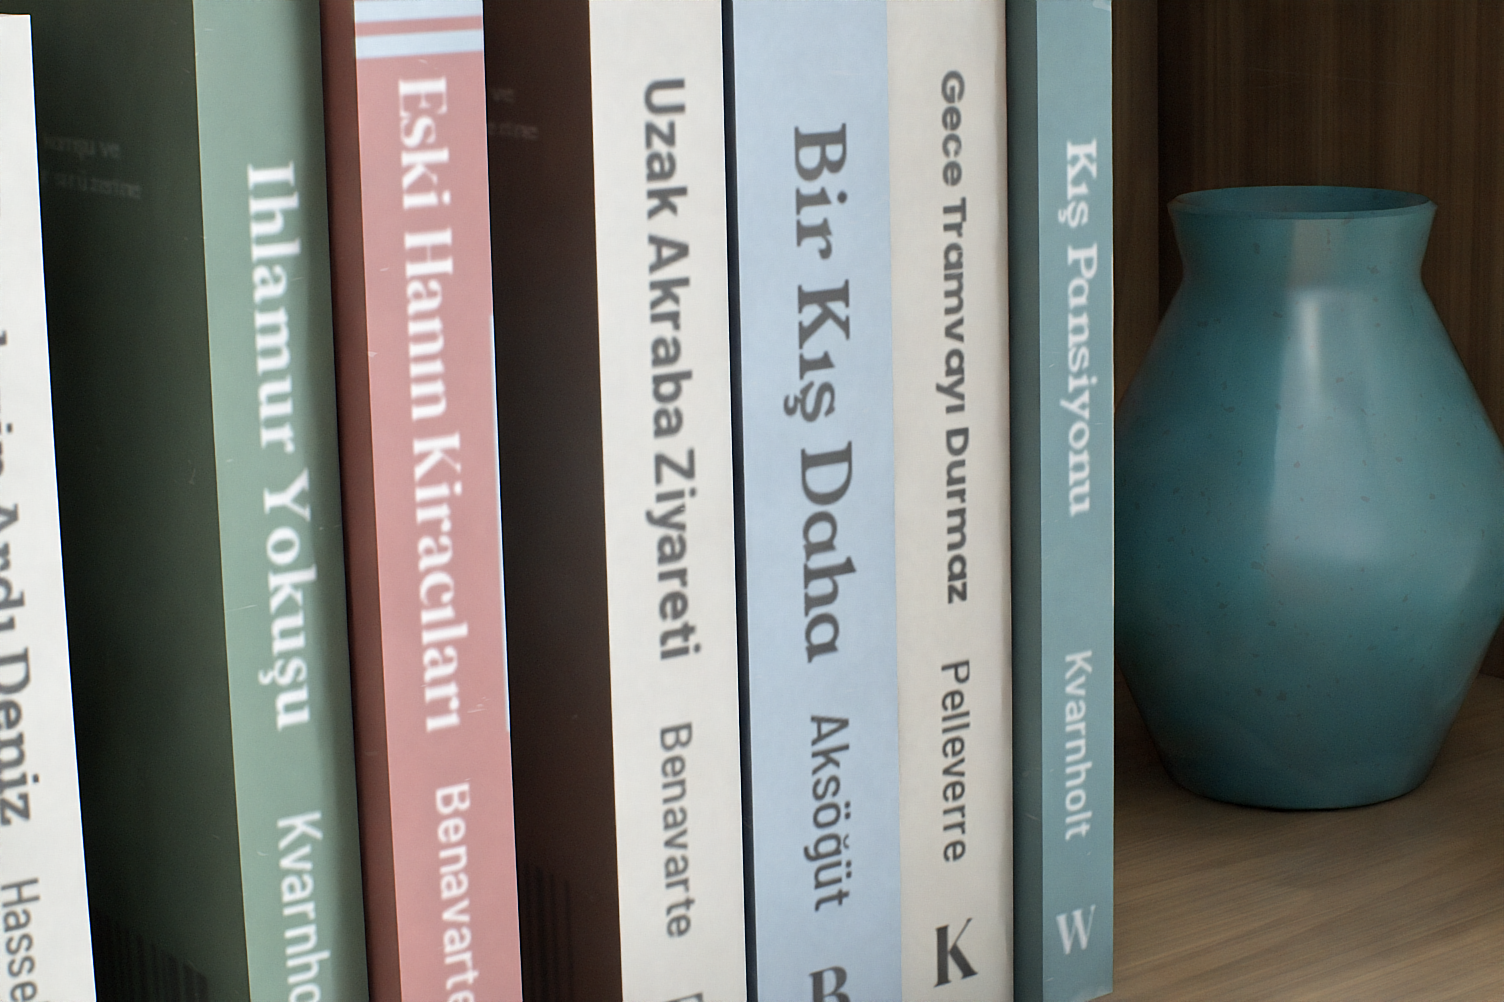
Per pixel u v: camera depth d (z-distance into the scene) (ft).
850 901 1.839
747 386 1.739
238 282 1.533
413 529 1.583
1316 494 2.228
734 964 1.796
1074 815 1.923
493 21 1.724
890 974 1.867
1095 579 1.906
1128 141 2.961
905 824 1.866
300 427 1.566
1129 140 2.962
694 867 1.768
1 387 1.466
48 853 1.514
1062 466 1.876
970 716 1.888
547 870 1.797
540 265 1.717
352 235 1.551
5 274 1.460
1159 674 2.327
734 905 1.790
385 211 1.548
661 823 1.749
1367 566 2.225
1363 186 2.781
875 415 1.800
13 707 1.492
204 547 1.562
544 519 1.748
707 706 1.758
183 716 1.611
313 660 1.589
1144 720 2.404
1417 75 2.711
